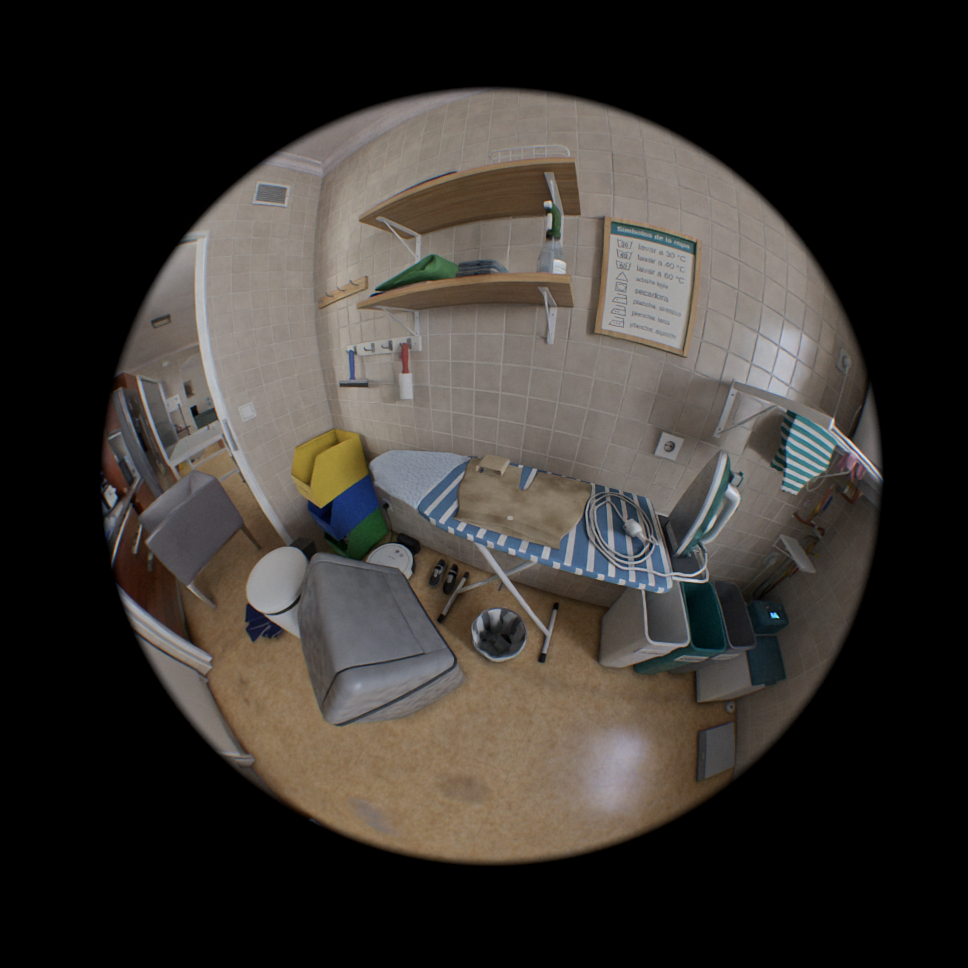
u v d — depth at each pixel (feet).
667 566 1.284
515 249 1.454
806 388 0.742
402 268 1.861
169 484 3.045
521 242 1.394
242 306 1.394
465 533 1.579
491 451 2.807
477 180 0.727
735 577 2.142
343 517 3.598
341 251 1.848
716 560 2.199
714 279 0.876
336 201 1.285
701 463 1.795
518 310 1.809
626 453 2.141
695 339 1.278
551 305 1.623
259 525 4.421
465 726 1.902
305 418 3.269
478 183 0.764
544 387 2.144
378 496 4.525
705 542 1.364
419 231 1.465
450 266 1.411
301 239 1.561
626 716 1.814
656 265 1.066
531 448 2.571
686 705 1.623
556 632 3.256
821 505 0.873
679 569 1.307
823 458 0.542
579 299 1.552
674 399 1.656
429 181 0.799
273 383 2.447
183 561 1.534
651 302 1.283
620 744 1.437
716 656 1.491
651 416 1.839
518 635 2.747
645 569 1.263
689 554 1.392
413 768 1.233
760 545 1.734
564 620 3.449
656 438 1.919
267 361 2.202
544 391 2.167
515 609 3.658
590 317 1.608
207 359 1.278
